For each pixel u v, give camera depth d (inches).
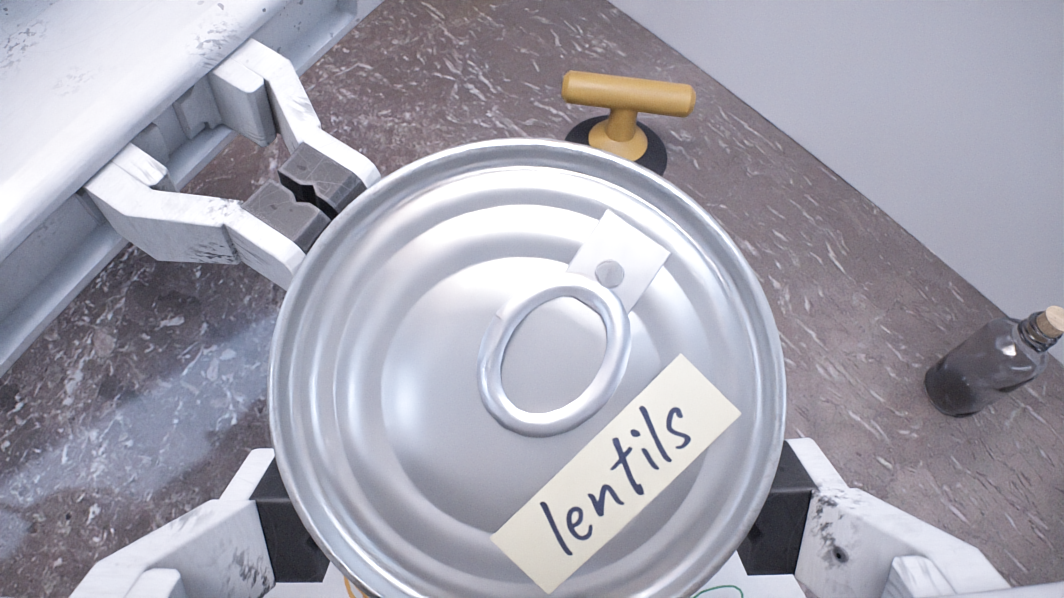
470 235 3.65
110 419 14.55
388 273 3.70
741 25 18.71
